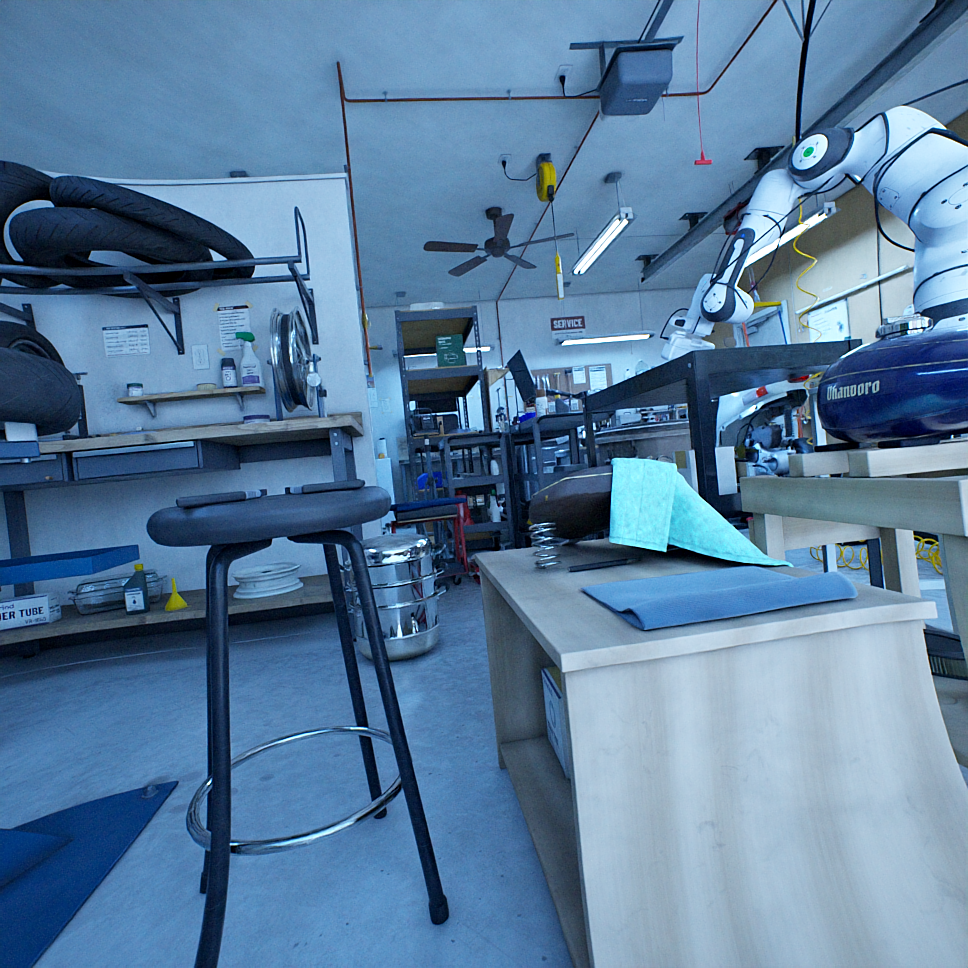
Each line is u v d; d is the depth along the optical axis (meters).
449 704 1.514
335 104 3.112
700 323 1.699
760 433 4.200
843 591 0.594
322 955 0.765
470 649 1.949
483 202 4.487
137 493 2.595
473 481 3.523
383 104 3.153
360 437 2.722
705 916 0.559
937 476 1.078
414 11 2.571
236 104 3.047
